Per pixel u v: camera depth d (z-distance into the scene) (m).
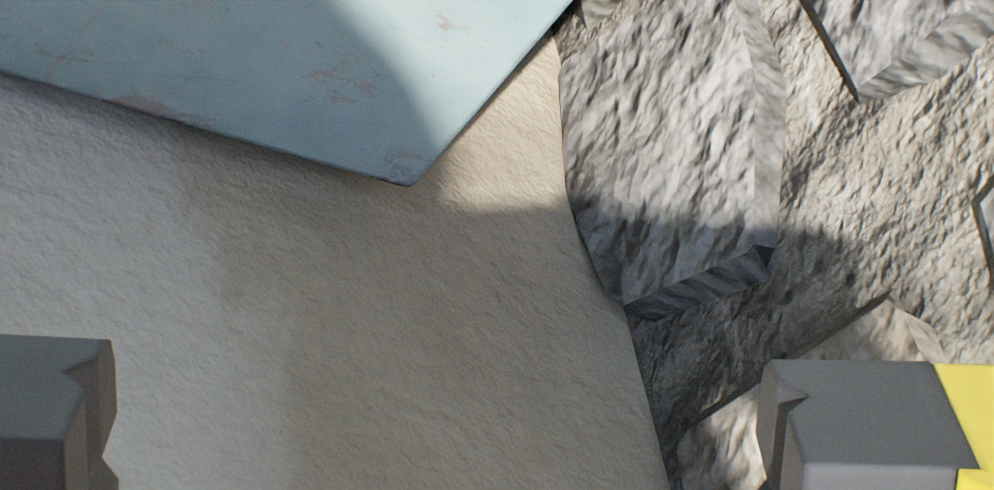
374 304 0.645
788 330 0.640
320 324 0.627
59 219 0.595
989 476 0.117
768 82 0.667
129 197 0.615
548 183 0.729
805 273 0.640
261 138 0.633
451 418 0.634
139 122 0.636
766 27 0.683
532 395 0.660
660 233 0.686
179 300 0.602
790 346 0.638
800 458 0.119
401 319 0.648
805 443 0.121
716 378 0.663
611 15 0.756
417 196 0.687
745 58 0.673
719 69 0.681
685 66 0.697
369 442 0.609
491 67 0.626
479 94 0.634
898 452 0.120
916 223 0.606
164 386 0.580
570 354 0.681
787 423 0.124
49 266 0.583
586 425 0.665
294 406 0.602
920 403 0.126
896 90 0.624
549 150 0.741
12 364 0.126
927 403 0.126
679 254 0.676
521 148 0.733
